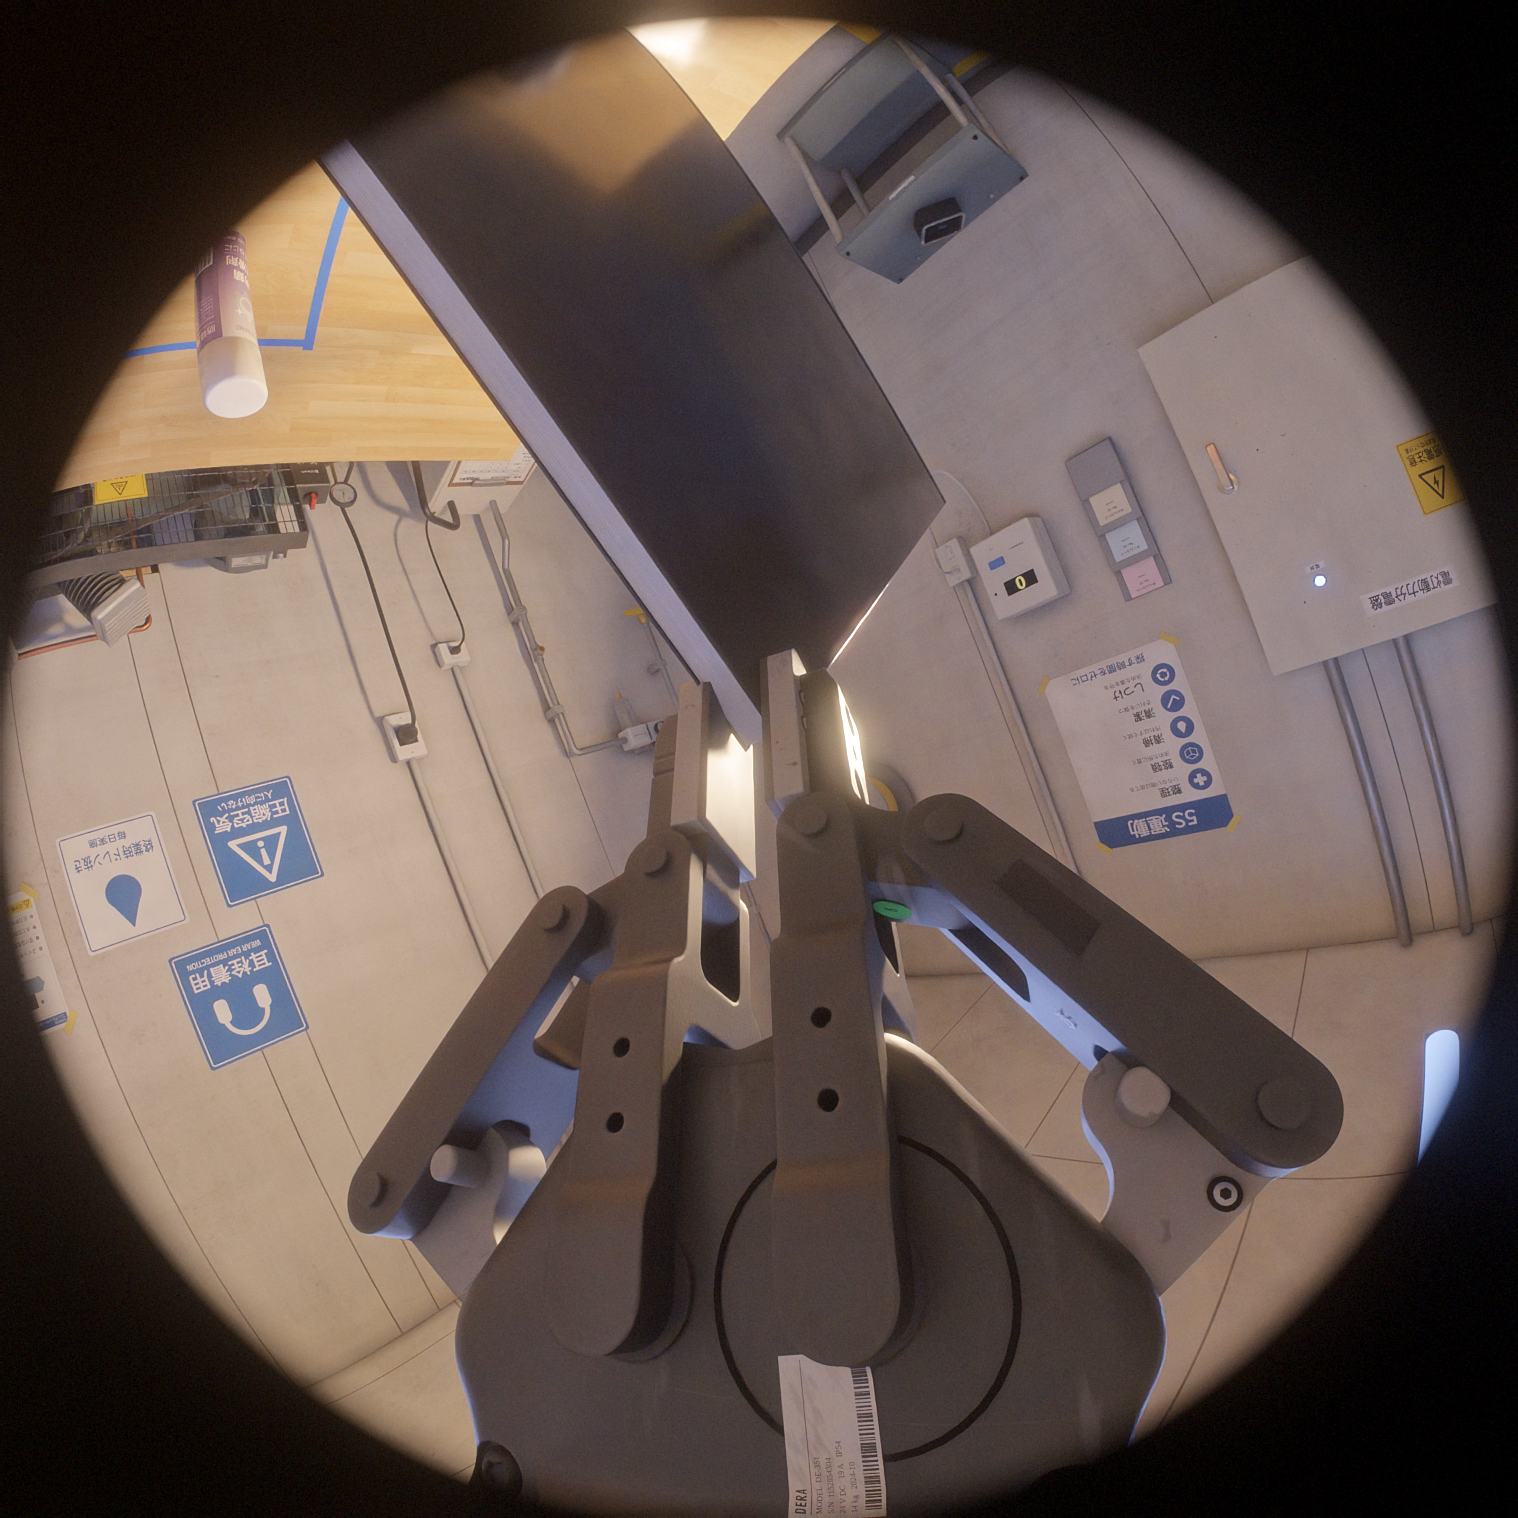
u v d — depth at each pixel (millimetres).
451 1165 86
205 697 1415
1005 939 77
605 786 2056
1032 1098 1459
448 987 1624
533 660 2003
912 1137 69
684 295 149
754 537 141
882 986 82
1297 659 1284
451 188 102
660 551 117
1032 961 74
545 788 1927
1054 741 1879
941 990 2255
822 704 118
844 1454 53
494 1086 95
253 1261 1187
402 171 94
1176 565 1540
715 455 139
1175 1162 63
